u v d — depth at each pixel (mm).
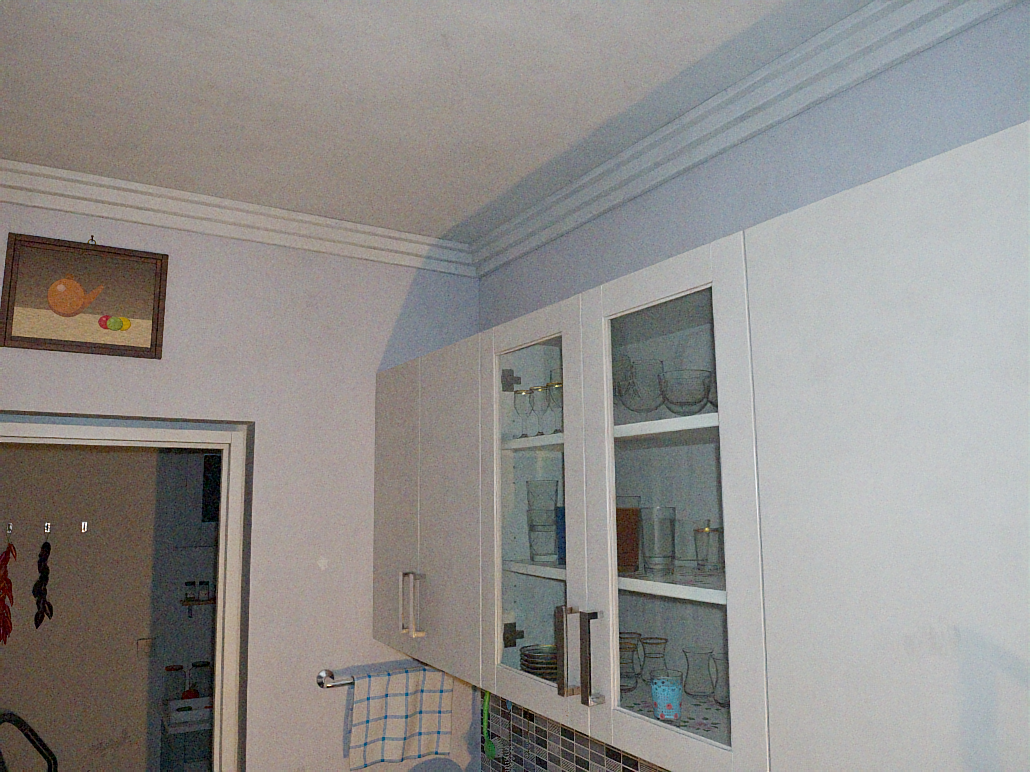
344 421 1954
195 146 1517
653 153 1519
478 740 2042
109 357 1666
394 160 1605
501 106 1384
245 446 1908
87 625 3227
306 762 1785
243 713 1758
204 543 3572
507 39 1174
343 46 1185
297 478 1867
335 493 1916
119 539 3345
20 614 3093
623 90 1331
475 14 1110
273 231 1888
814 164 1229
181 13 1086
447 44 1186
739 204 1368
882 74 1127
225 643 1722
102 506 3325
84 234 1668
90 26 1107
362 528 1943
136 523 3393
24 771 3017
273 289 1895
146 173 1638
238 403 1812
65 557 3216
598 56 1224
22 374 1567
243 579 1837
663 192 1552
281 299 1903
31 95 1295
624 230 1656
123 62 1207
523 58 1228
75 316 1631
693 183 1476
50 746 3083
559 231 1845
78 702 3166
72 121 1395
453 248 2133
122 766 3222
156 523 3440
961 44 1020
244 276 1859
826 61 1166
